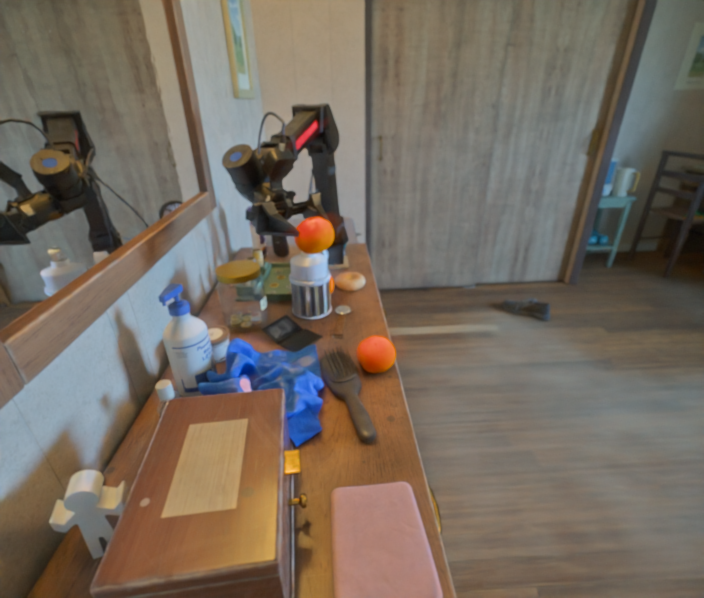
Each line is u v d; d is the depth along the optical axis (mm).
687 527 1274
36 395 450
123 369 634
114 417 603
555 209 2714
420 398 1860
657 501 1357
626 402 1798
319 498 502
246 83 1621
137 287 690
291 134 825
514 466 1501
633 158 3163
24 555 426
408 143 2435
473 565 1185
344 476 531
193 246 974
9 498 409
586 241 2773
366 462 551
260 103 1995
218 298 1027
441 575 416
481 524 1299
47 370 469
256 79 1908
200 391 620
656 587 1122
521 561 1192
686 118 3036
